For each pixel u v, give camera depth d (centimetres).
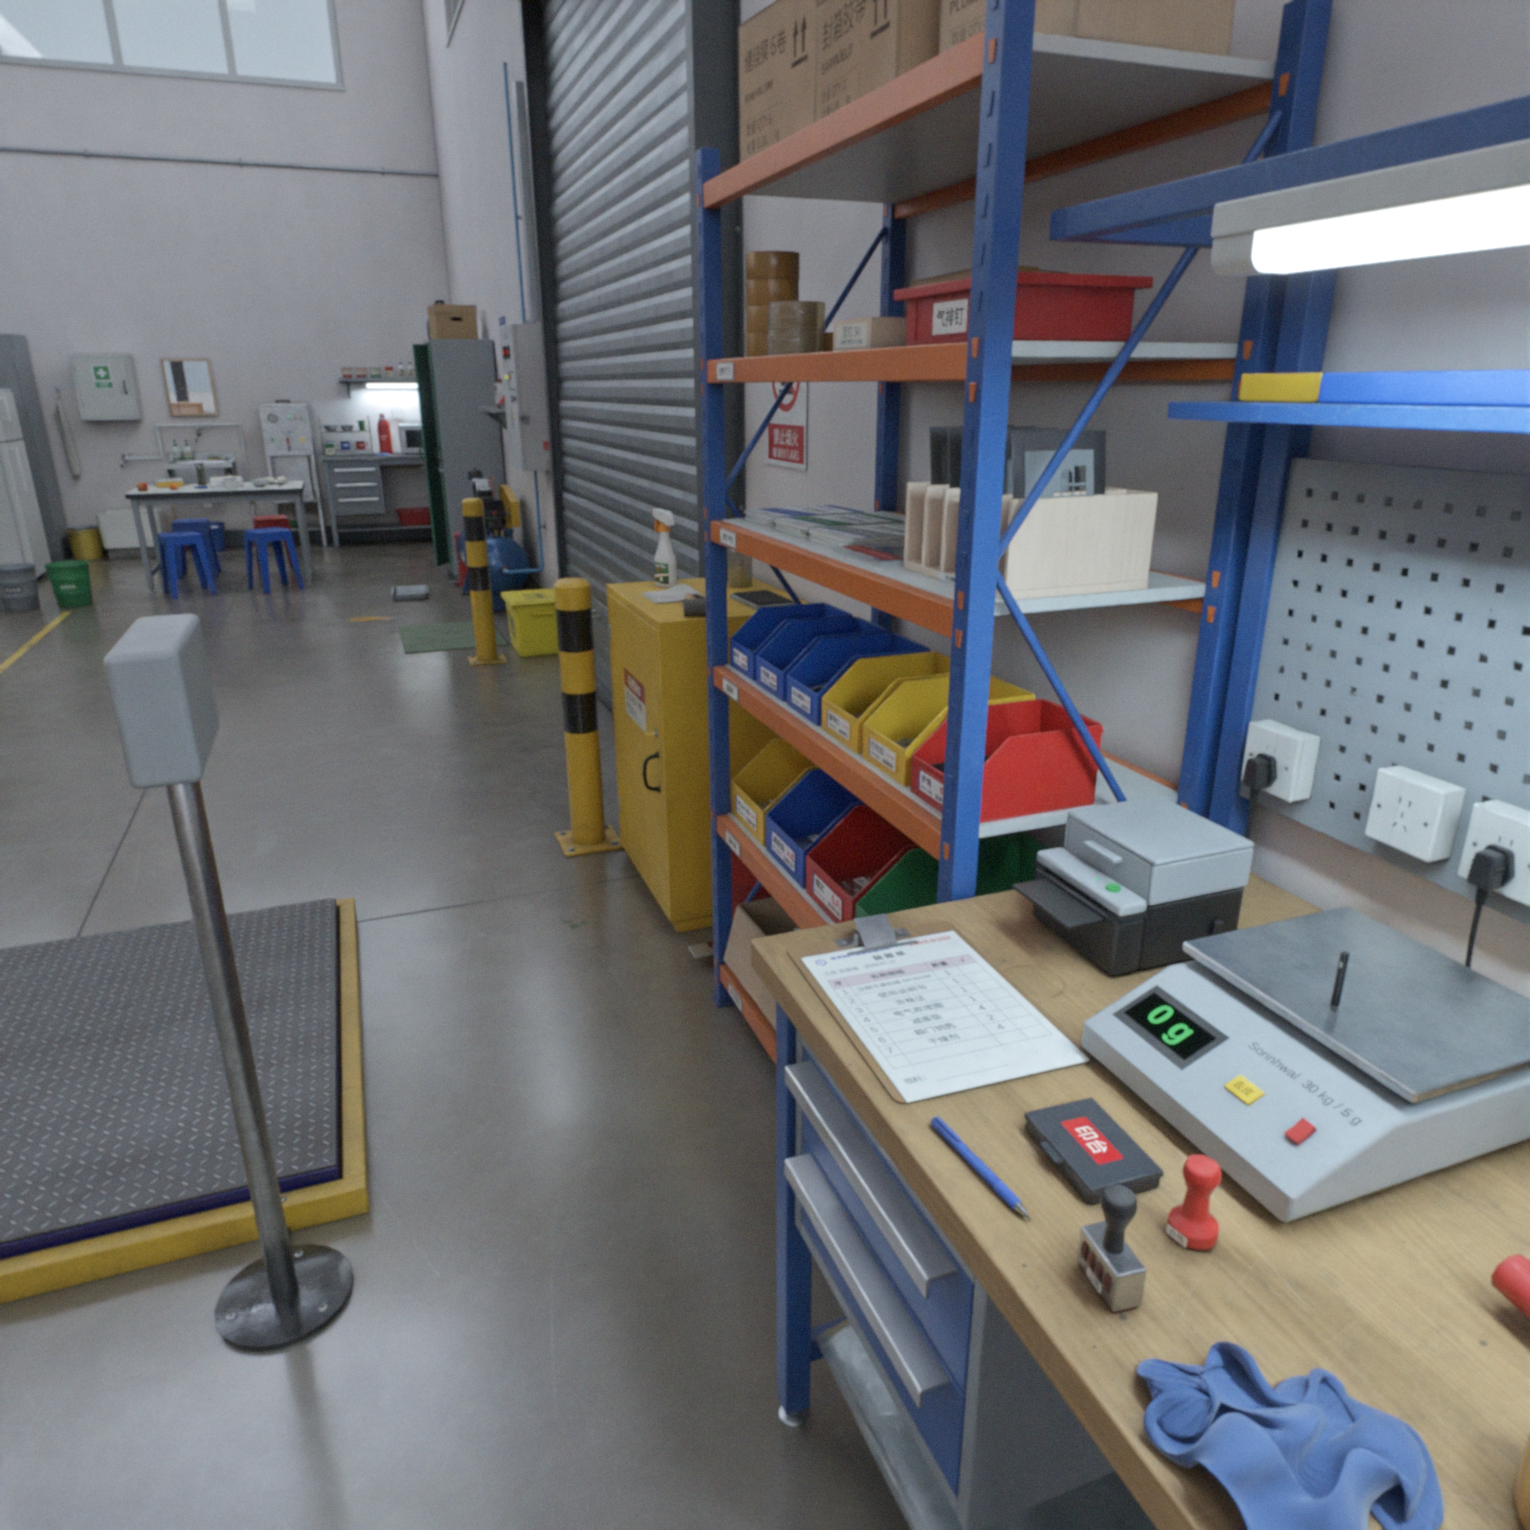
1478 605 115.6
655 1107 231.0
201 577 822.9
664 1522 146.7
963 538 133.9
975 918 142.3
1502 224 72.3
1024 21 114.3
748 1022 247.7
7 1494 150.8
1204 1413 71.8
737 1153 217.1
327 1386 166.9
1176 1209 89.5
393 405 1056.1
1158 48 124.9
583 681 341.7
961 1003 122.1
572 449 543.7
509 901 323.7
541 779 423.8
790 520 208.7
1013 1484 106.7
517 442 630.6
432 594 801.5
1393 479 123.2
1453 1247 87.9
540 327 604.8
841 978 127.4
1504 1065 93.1
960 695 139.3
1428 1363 77.5
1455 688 119.3
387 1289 184.8
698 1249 193.0
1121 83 132.9
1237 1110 96.4
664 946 297.3
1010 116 117.0
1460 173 74.0
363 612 738.8
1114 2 121.9
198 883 154.5
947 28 140.9
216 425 1003.4
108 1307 181.4
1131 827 133.0
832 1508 148.4
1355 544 128.9
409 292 1030.3
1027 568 141.4
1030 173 178.6
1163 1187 94.6
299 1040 239.7
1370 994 103.9
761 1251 192.5
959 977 127.5
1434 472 118.4
